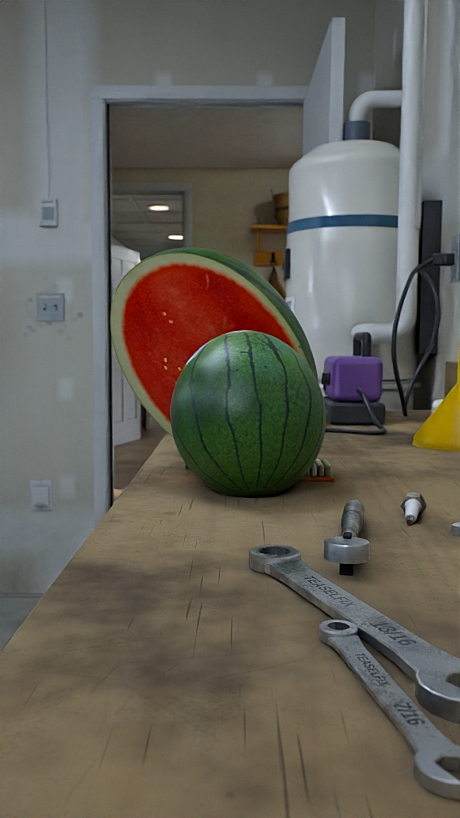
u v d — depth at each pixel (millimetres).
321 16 3175
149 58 3196
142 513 760
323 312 2065
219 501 819
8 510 3365
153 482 928
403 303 1771
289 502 816
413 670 383
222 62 3194
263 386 799
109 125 3262
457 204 1958
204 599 507
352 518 656
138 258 8570
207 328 939
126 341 986
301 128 4153
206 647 428
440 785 289
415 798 288
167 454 1160
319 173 2049
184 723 343
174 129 4187
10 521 3369
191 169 5119
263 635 446
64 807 281
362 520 673
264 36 3184
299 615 479
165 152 4693
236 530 694
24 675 391
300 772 305
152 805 283
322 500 828
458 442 1213
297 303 2126
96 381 3299
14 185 3245
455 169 1979
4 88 3212
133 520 730
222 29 3183
